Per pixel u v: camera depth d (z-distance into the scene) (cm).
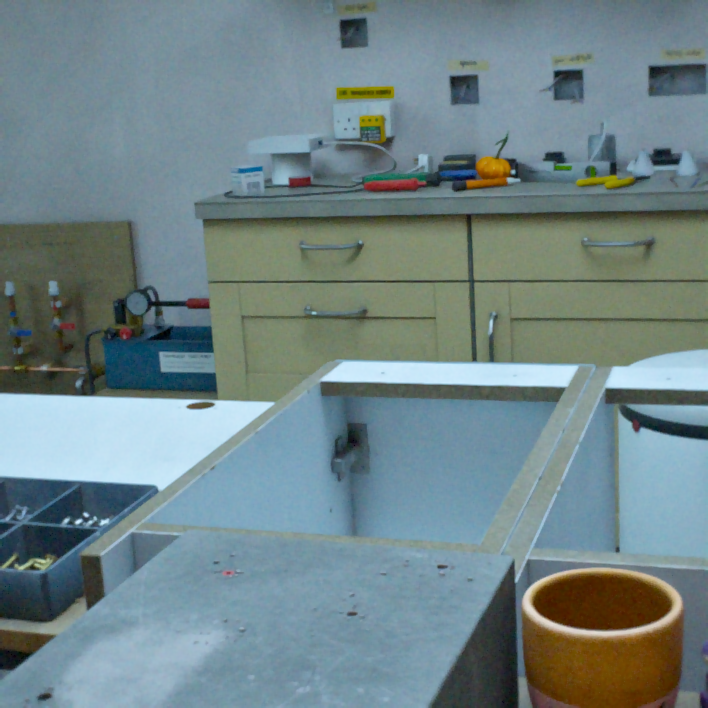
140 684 60.6
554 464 103.3
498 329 262.0
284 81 314.1
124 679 61.3
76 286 345.0
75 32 328.5
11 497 118.3
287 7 309.1
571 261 253.7
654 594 71.9
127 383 321.2
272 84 315.2
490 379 130.3
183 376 315.6
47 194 342.9
